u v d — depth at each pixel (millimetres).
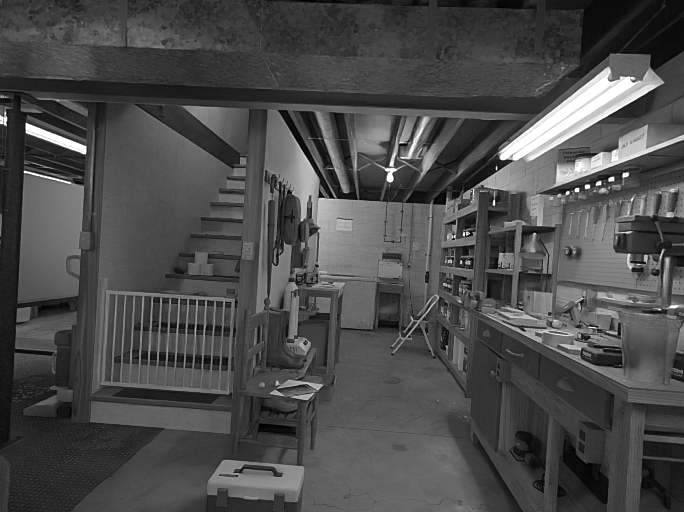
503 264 3549
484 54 1647
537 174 3486
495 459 2377
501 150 2429
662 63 2234
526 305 2781
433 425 3147
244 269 2754
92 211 2801
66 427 2738
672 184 1891
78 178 7435
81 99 2475
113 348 2875
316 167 5602
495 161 5113
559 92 2292
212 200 4774
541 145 2383
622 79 1563
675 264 1663
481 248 3808
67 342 2947
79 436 2624
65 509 1917
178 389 2850
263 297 2965
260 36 1690
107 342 2976
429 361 5124
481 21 1644
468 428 3133
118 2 1719
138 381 2870
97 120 2792
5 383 2471
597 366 1396
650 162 1931
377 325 7194
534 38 1637
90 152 2797
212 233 4489
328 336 3872
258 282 2799
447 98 2322
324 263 7714
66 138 3829
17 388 3382
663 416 1250
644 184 2082
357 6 1670
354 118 3817
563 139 2171
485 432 2525
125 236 3111
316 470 2390
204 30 1702
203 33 1702
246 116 5839
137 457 2417
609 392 1329
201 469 2327
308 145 3989
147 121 3315
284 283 3706
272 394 2271
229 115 5159
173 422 2809
